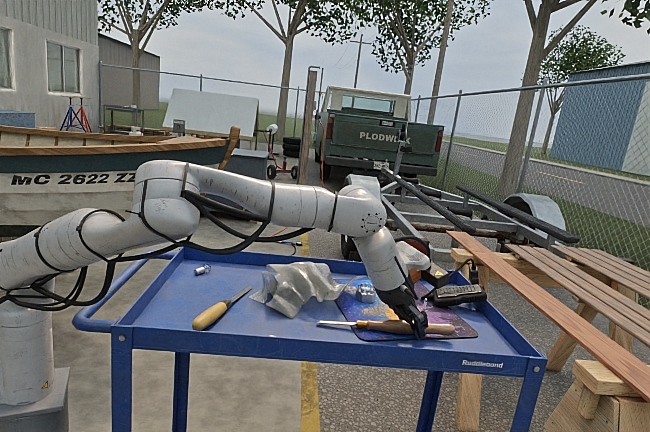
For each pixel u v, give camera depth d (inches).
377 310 39.27
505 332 37.10
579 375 41.38
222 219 180.99
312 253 151.49
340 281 45.08
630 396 39.56
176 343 29.60
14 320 31.05
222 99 411.02
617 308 54.04
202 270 42.71
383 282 30.57
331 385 78.92
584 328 48.45
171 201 22.34
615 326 74.82
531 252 75.74
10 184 71.61
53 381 34.83
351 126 264.67
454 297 41.25
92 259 26.30
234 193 25.19
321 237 172.37
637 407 38.94
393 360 30.87
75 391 69.36
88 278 110.51
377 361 30.82
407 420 72.05
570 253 78.31
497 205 136.59
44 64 352.92
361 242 29.73
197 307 36.01
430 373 51.86
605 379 39.20
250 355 30.14
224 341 29.76
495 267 66.77
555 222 140.23
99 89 451.30
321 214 26.26
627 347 74.75
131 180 78.89
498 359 31.33
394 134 267.34
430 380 52.11
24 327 31.46
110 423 63.62
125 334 29.07
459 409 71.71
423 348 30.82
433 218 137.75
